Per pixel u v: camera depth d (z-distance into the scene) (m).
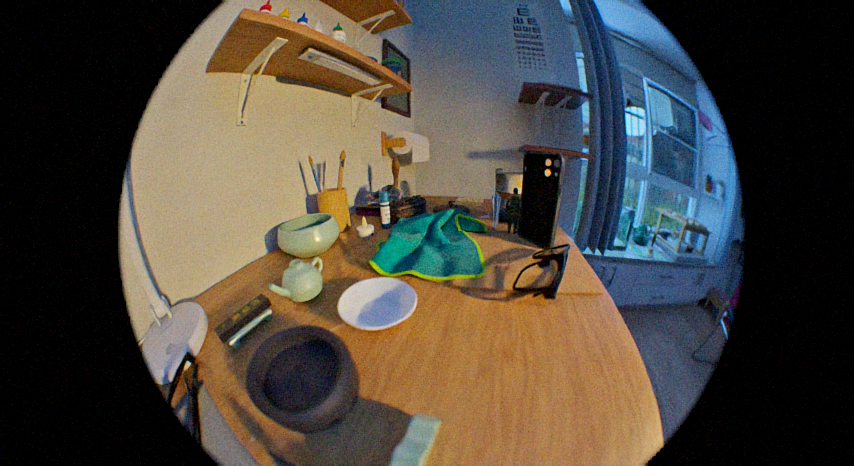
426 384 0.126
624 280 0.888
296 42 0.172
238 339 0.123
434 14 0.683
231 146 0.222
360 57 0.299
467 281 0.250
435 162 1.043
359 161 0.630
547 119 0.782
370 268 0.291
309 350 0.135
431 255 0.310
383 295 0.223
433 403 0.110
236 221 0.265
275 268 0.278
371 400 0.110
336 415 0.085
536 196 0.334
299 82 0.324
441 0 0.622
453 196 1.082
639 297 0.869
